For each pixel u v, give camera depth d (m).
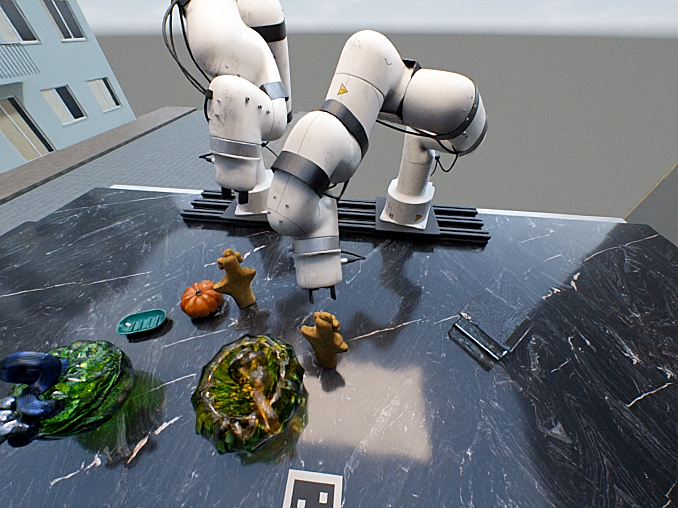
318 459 0.356
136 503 0.323
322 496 0.328
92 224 0.766
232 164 0.387
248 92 0.353
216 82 0.345
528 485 0.336
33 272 0.620
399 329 0.506
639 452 0.361
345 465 0.351
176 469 0.348
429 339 0.490
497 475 0.343
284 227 0.331
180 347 0.478
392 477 0.342
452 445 0.367
